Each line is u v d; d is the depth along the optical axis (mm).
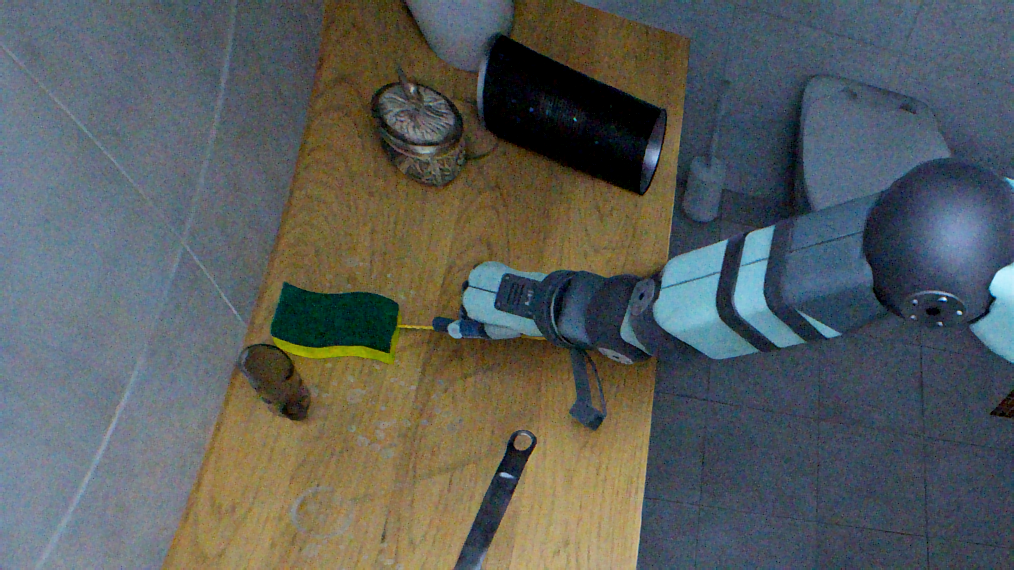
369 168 910
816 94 1843
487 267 685
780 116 1992
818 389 2055
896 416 2089
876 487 1994
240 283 792
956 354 2217
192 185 720
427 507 789
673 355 583
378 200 898
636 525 838
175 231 698
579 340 649
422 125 849
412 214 903
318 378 807
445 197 923
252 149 808
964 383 2187
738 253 511
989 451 2125
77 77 629
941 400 2146
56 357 593
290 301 795
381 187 905
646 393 899
